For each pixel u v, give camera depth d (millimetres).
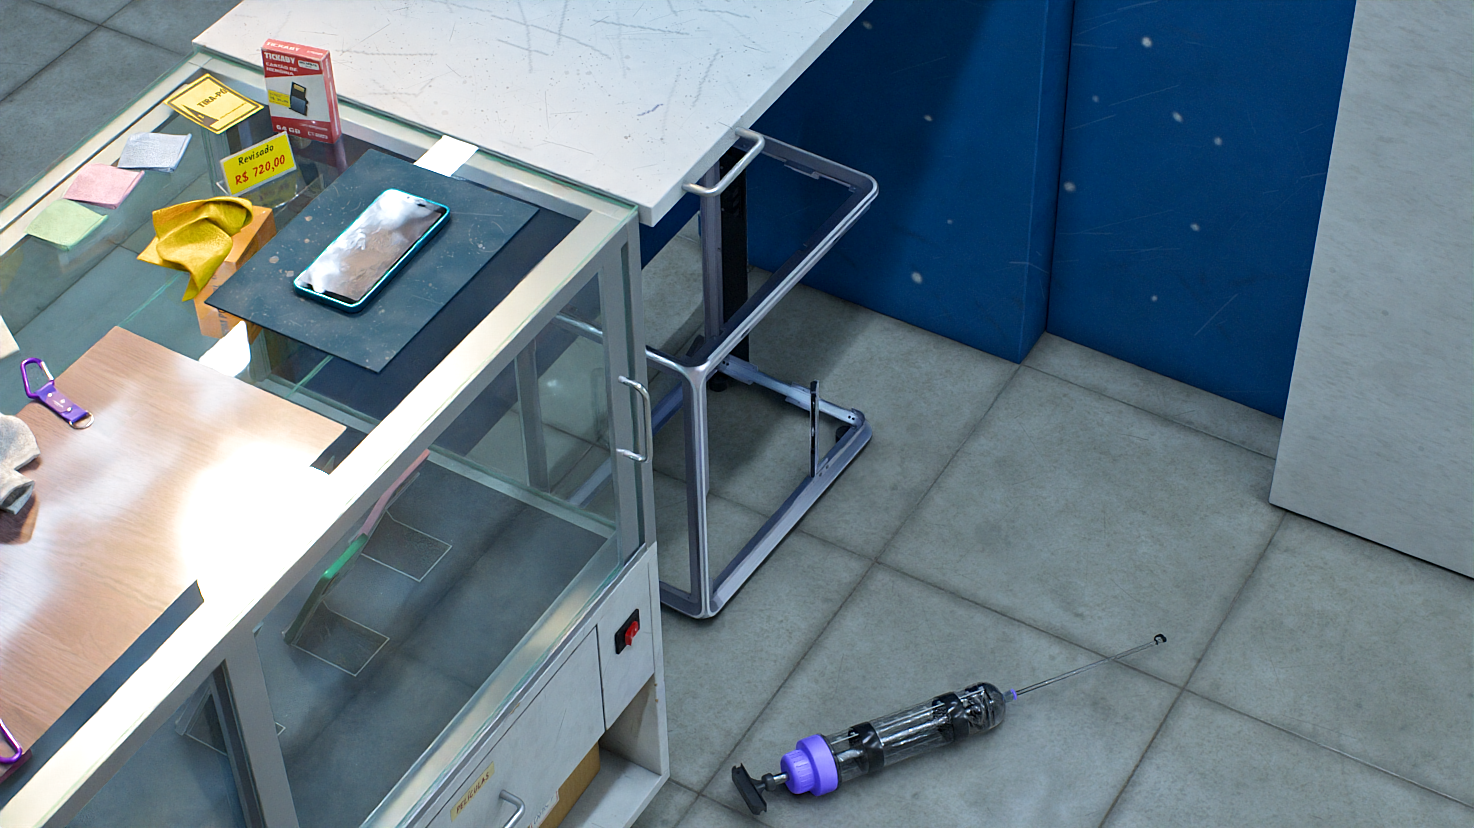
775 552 3279
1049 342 3577
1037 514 3321
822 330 3605
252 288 2219
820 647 3154
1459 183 2841
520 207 2297
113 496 2029
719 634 3174
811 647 3155
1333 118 3090
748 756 3025
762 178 3590
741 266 3377
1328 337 3088
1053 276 3518
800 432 3448
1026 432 3439
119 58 4163
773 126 3513
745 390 3514
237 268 2424
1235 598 3201
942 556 3267
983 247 3438
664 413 3438
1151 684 3096
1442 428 3079
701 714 3076
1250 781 2977
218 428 2087
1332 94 3068
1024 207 3351
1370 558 3246
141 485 2038
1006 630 3169
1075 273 3491
